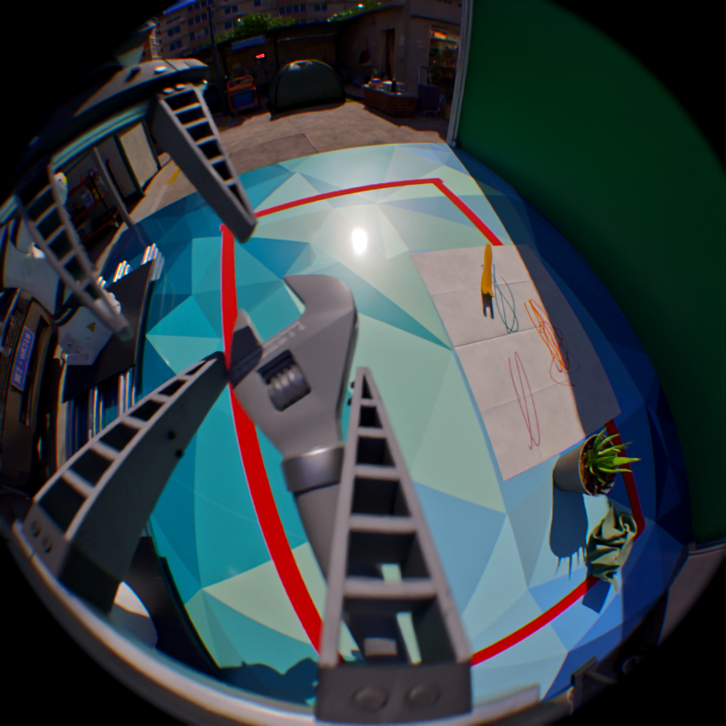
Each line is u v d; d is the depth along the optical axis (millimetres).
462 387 390
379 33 3050
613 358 411
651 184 240
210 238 552
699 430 251
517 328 435
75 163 1089
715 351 200
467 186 650
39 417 983
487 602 248
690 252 214
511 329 434
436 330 432
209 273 497
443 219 565
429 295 463
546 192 562
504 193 649
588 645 152
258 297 463
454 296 462
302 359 98
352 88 4793
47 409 1026
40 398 1057
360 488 57
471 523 305
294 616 244
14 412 502
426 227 548
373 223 552
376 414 77
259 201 613
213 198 85
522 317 446
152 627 161
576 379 392
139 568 216
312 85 3235
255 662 192
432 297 460
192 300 467
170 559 262
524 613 229
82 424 342
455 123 720
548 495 313
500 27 239
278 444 89
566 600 225
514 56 313
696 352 260
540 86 336
